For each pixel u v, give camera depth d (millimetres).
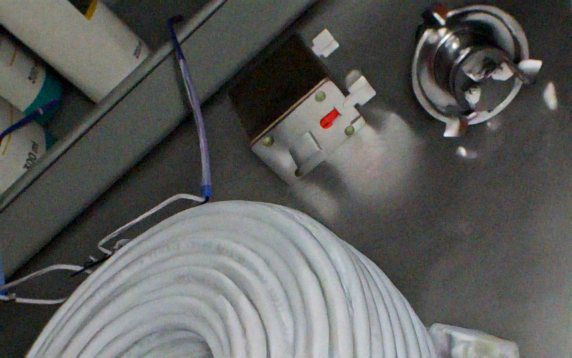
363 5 359
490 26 258
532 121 259
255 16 374
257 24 377
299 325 197
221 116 388
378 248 274
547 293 223
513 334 223
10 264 429
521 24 286
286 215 220
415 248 263
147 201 391
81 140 388
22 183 386
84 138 388
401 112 303
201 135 311
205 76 388
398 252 267
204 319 229
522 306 226
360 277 207
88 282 276
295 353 193
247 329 210
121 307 256
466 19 255
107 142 395
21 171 424
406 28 329
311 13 384
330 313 188
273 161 311
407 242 267
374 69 329
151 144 407
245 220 232
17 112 447
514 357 208
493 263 240
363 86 300
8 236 415
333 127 309
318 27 373
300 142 306
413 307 251
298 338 195
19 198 400
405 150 291
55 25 384
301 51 315
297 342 194
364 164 301
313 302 196
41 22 381
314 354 186
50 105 417
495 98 249
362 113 318
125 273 260
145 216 304
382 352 191
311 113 301
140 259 258
